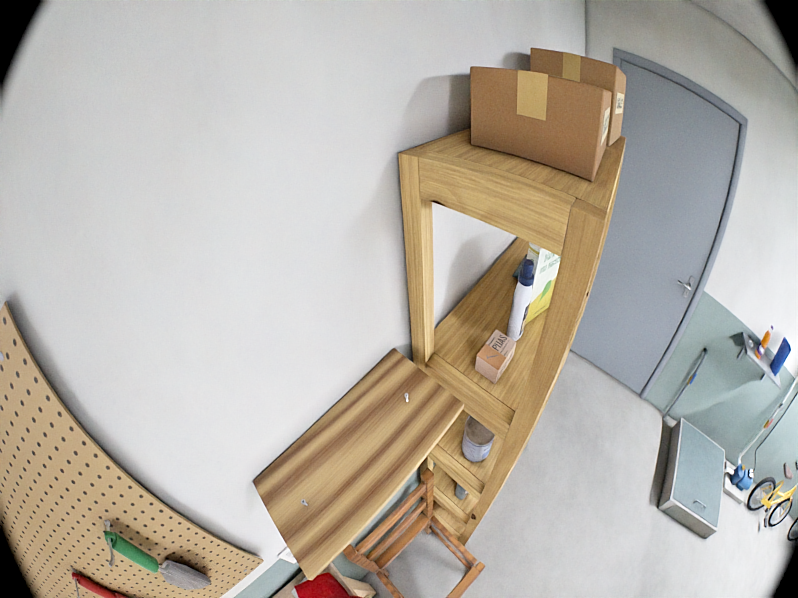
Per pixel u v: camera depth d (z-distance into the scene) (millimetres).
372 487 434
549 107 319
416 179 433
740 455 875
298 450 484
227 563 409
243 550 474
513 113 363
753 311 746
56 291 121
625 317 1732
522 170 352
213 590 390
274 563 586
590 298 1932
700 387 1280
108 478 186
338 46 293
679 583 691
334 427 516
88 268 155
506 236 947
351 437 501
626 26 840
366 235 464
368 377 592
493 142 412
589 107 277
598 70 428
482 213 373
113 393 206
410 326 669
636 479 1382
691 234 1087
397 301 595
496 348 621
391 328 614
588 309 1984
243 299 334
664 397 1609
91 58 77
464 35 442
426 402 540
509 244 998
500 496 1575
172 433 291
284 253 361
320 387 507
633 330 1707
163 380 267
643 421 1662
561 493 1497
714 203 866
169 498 299
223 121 234
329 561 351
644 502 1245
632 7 732
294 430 490
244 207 294
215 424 350
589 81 460
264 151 286
